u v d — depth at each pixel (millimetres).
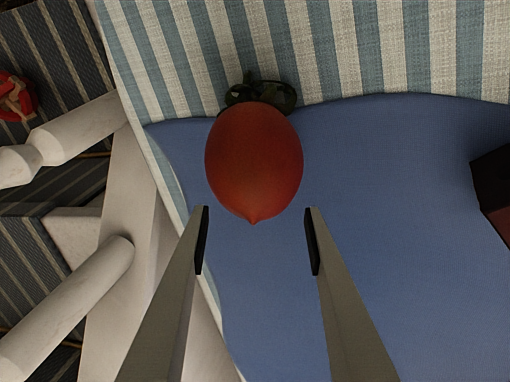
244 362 422
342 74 219
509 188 175
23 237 487
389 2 192
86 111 310
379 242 272
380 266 283
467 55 192
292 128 209
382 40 202
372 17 198
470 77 197
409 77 207
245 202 193
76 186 573
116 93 342
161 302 115
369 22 200
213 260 347
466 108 204
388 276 286
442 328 294
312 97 233
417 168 233
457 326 288
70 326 288
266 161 189
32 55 604
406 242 264
